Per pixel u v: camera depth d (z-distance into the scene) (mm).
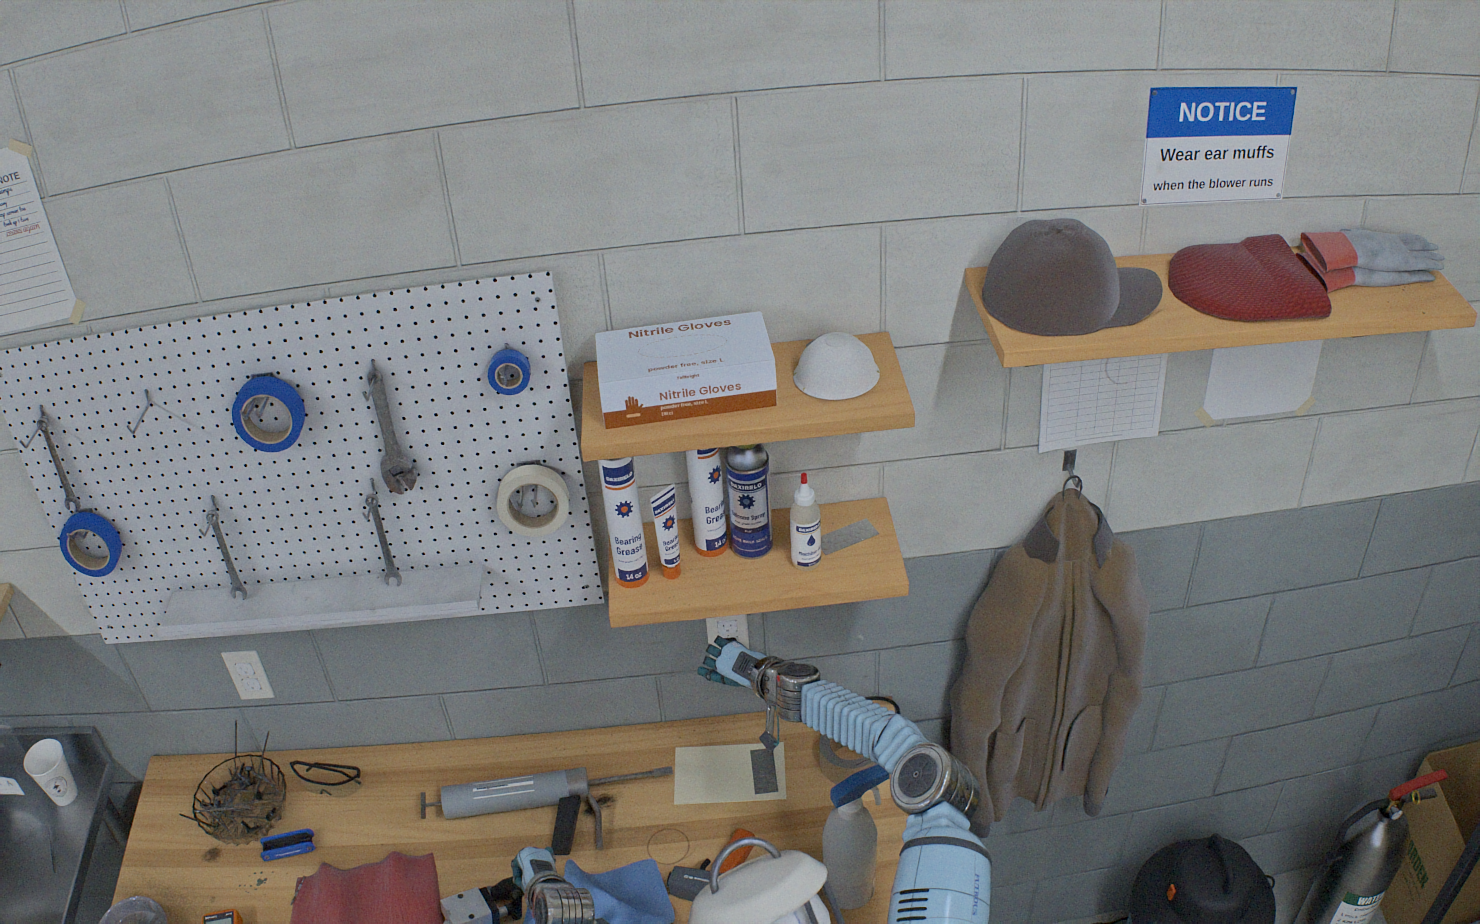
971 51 1582
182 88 1503
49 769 2150
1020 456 1987
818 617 2155
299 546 1937
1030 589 2009
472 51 1526
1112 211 1738
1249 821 2696
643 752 2218
